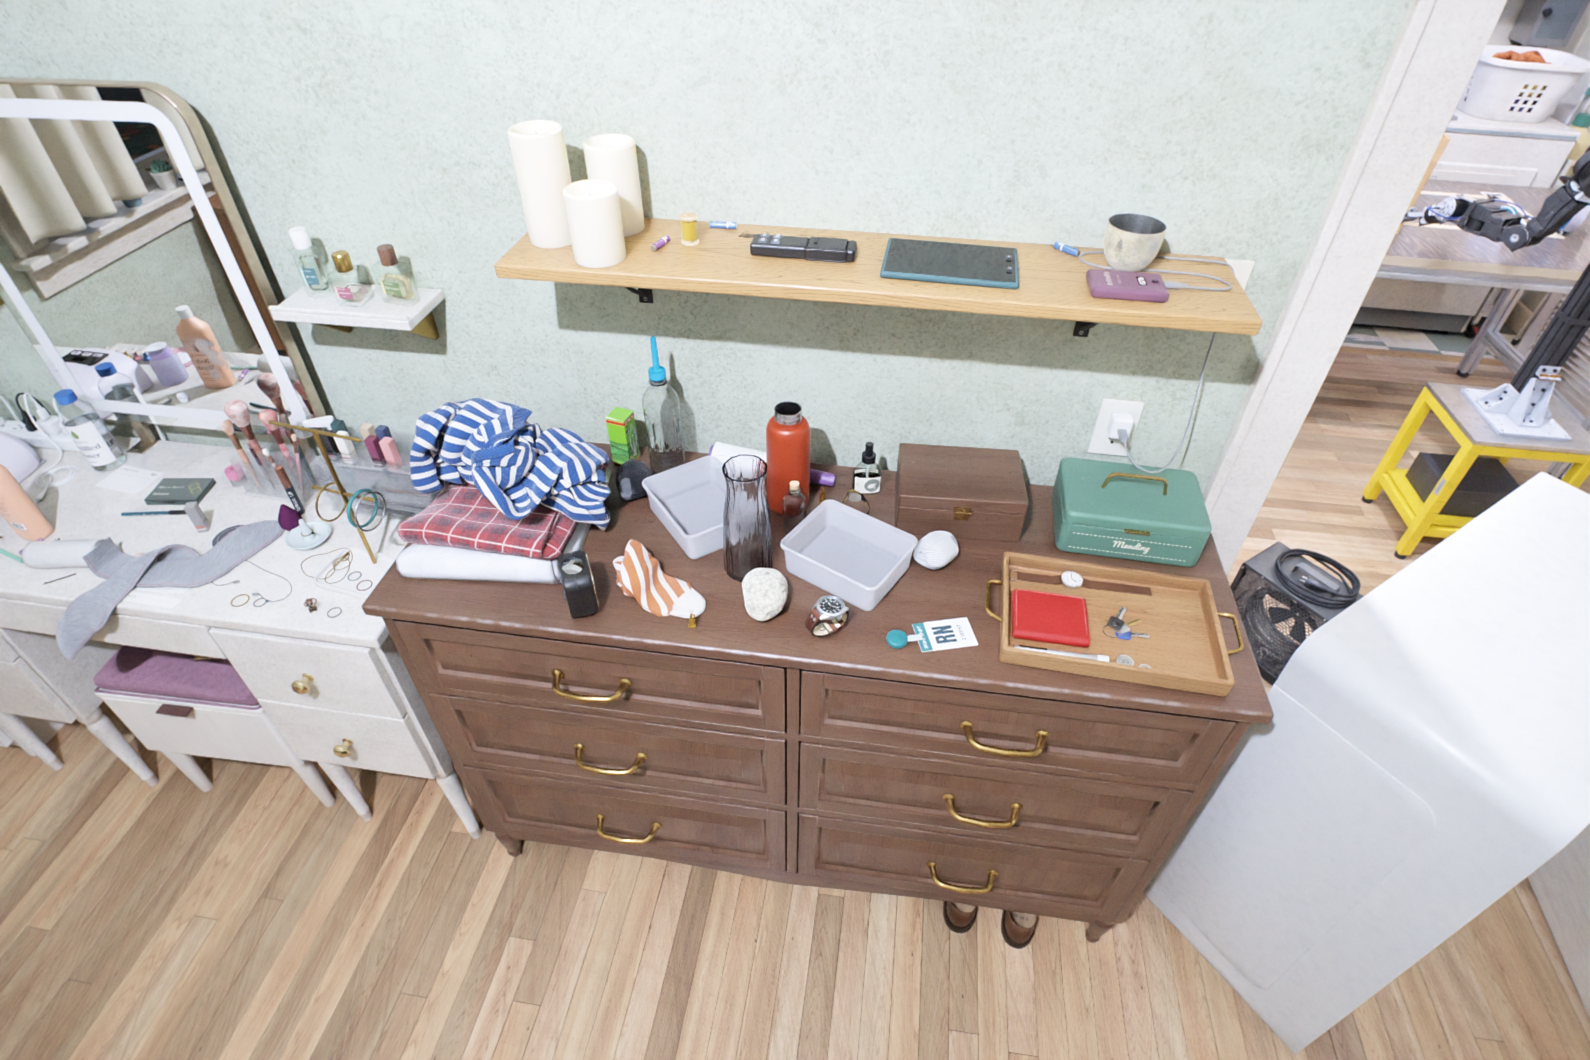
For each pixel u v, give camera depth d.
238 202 1.391
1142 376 1.364
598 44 1.149
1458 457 2.363
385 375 1.593
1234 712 1.131
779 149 1.209
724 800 1.520
